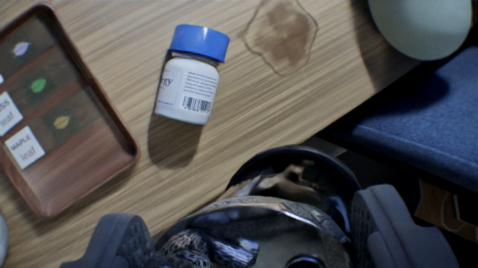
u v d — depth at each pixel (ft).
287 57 1.007
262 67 0.990
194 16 0.906
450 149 0.932
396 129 1.130
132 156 0.894
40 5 0.732
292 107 1.040
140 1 0.854
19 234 0.847
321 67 1.049
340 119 1.366
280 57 1.000
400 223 0.268
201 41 0.795
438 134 0.992
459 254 2.460
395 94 1.297
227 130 0.989
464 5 0.785
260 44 0.976
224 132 0.987
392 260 0.237
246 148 1.016
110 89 0.871
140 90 0.896
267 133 1.029
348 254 0.345
